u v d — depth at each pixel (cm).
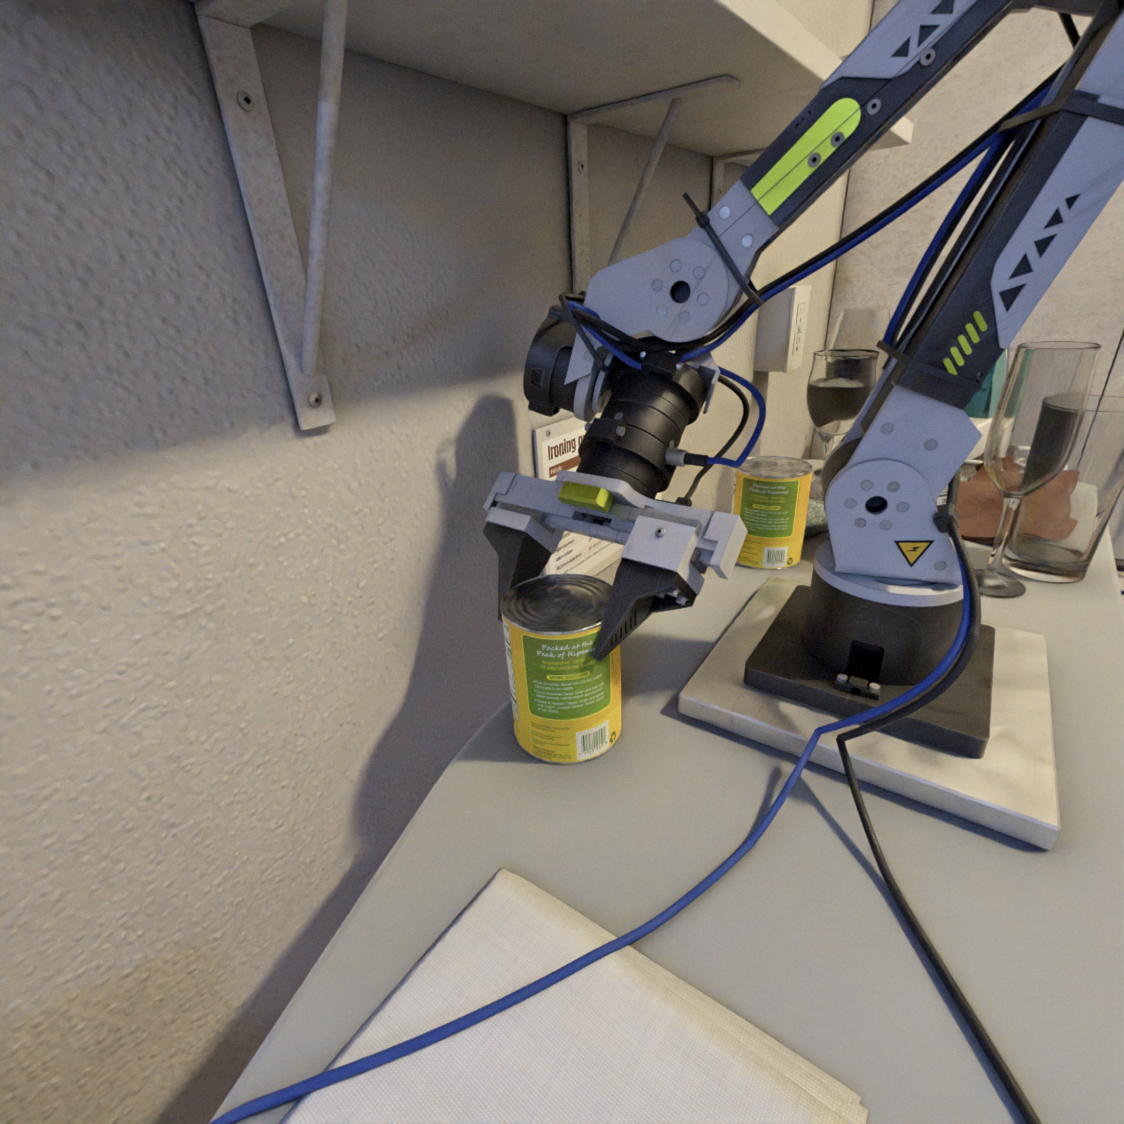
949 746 35.3
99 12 23.6
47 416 24.8
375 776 44.2
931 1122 21.8
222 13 25.7
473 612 49.1
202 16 25.7
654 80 38.3
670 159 58.1
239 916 37.5
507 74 35.7
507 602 37.5
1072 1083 22.7
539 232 45.7
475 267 41.3
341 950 28.3
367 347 35.9
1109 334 92.3
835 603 39.0
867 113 28.5
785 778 36.4
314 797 40.1
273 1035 25.4
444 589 45.8
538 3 27.0
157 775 31.5
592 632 34.5
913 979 26.0
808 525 66.9
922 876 30.2
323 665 38.3
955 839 32.1
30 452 24.6
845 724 34.0
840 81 28.3
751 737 39.1
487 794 36.4
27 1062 29.7
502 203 42.0
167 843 32.8
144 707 30.3
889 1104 22.3
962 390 31.8
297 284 31.2
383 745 44.2
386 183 34.6
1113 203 87.2
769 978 26.3
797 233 90.5
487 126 39.6
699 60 35.2
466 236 40.1
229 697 33.7
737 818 33.9
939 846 31.7
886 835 32.5
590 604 36.7
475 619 49.5
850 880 30.2
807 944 27.5
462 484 44.8
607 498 35.7
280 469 33.2
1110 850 31.1
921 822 33.1
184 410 28.8
